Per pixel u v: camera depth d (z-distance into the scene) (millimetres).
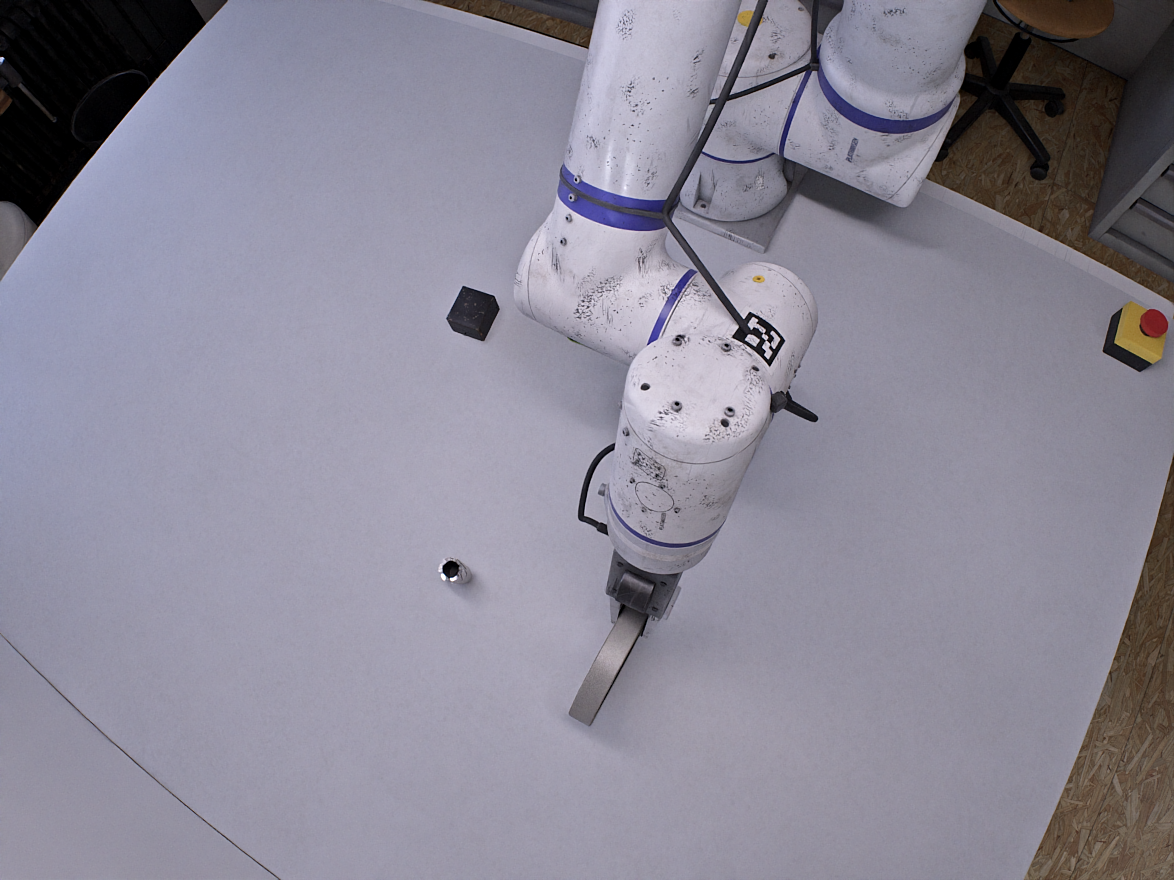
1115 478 876
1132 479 873
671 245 1031
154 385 1041
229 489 979
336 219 1097
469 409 983
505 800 831
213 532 962
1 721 742
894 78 641
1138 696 1446
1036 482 886
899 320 968
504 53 1172
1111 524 859
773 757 820
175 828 786
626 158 504
